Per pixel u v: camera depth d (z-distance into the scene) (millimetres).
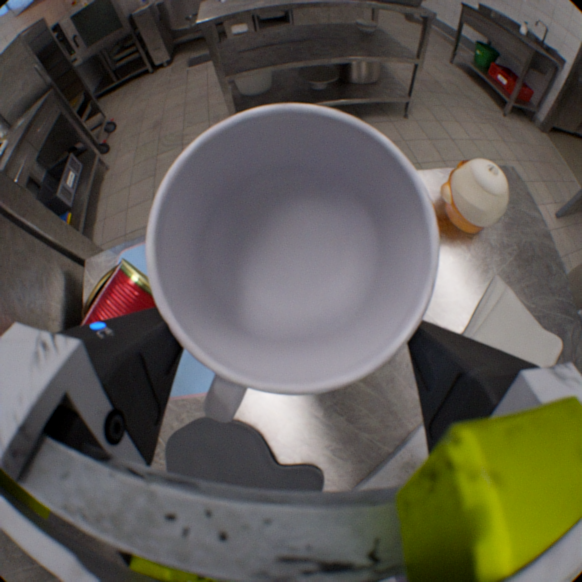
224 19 738
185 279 95
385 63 1811
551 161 1402
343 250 133
